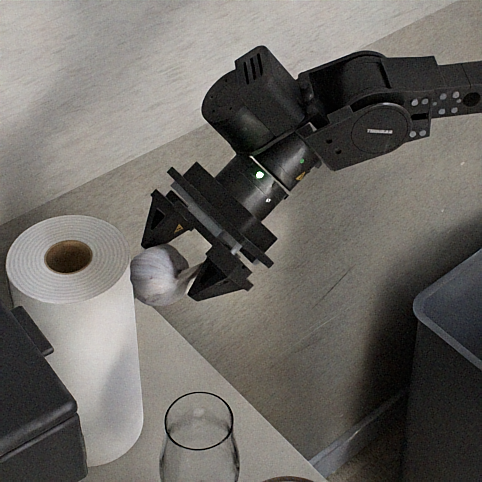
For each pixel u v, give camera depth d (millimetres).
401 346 2058
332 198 1525
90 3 983
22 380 790
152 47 1076
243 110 802
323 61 1311
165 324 1266
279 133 823
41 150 1045
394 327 1976
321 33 1274
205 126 1214
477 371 1653
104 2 994
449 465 1873
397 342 2031
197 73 1150
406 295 1930
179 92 1147
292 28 1227
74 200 1123
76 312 932
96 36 1012
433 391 1790
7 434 754
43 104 1012
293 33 1234
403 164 1625
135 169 1167
